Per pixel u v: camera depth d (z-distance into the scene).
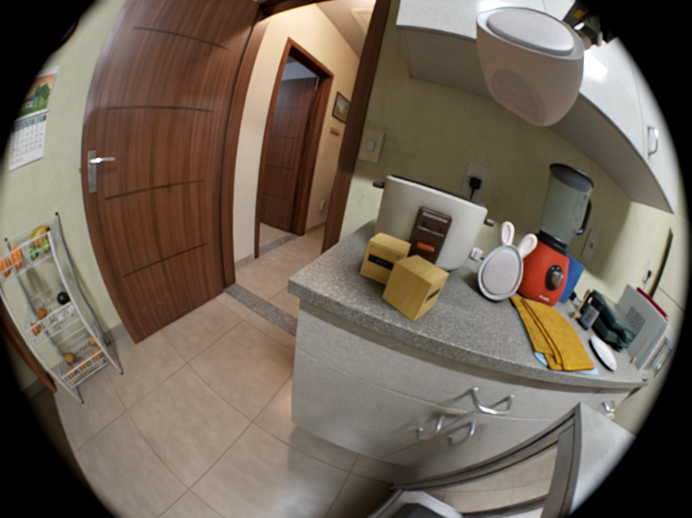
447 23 0.199
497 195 0.537
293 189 2.427
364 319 0.264
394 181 0.377
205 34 0.434
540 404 0.188
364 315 0.262
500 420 0.239
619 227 0.253
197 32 0.392
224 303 1.277
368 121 0.633
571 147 0.324
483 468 0.176
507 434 0.240
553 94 0.055
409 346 0.267
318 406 0.451
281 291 1.565
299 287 0.292
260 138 1.406
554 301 0.323
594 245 0.357
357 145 0.670
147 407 0.444
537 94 0.067
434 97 0.511
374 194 0.720
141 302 0.728
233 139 1.028
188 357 0.809
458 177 0.579
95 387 0.306
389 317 0.258
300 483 0.415
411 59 0.387
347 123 0.654
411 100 0.547
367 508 0.322
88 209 0.363
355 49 1.824
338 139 2.610
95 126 0.257
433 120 0.545
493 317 0.288
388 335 0.257
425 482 0.294
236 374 0.837
